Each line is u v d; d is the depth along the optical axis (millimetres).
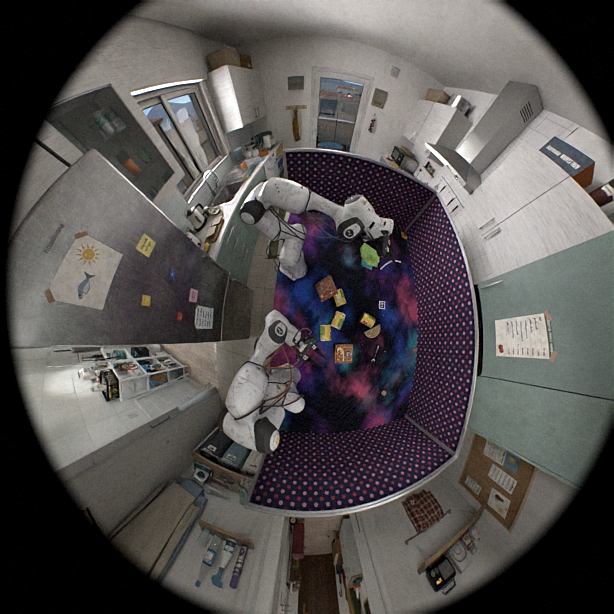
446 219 631
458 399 344
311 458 426
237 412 196
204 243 849
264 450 160
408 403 802
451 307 625
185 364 1190
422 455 273
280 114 1010
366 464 348
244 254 1424
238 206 1067
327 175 807
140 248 166
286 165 704
